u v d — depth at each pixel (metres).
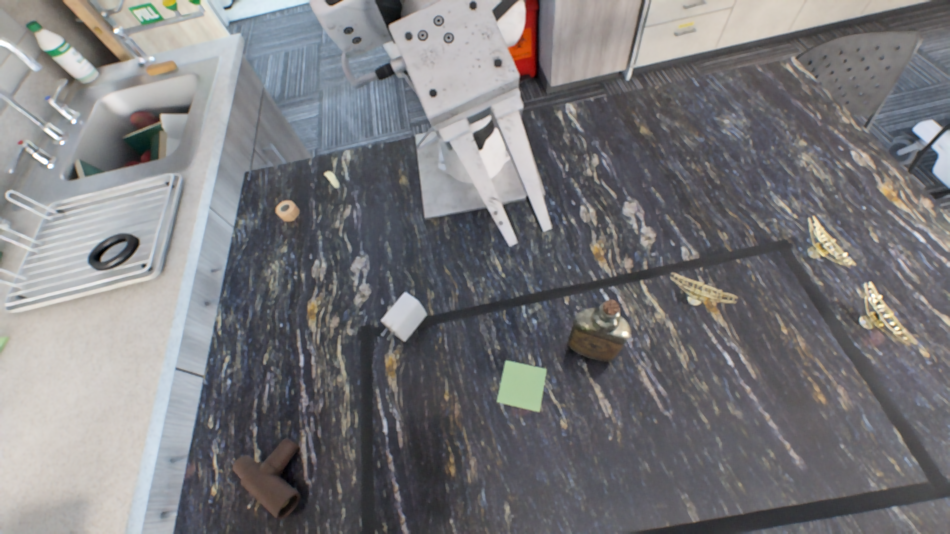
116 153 1.282
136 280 0.849
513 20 0.621
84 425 0.713
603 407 0.652
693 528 0.557
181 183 0.998
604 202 0.860
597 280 0.769
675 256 0.775
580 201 0.869
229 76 1.244
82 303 0.855
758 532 0.546
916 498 0.543
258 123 1.431
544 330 0.731
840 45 1.151
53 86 1.275
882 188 0.795
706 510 0.566
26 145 1.059
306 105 2.616
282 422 0.703
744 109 0.949
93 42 1.489
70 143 1.162
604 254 0.796
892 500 0.545
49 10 1.339
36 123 1.108
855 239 0.747
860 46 1.158
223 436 0.703
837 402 0.614
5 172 1.010
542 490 0.603
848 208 0.782
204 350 0.916
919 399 0.602
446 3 0.282
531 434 0.645
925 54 2.174
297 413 0.708
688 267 0.759
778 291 0.714
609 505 0.583
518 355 0.713
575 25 1.967
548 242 0.826
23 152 1.052
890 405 0.603
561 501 0.593
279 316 0.814
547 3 1.970
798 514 0.550
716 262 0.757
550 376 0.688
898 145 1.791
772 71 1.003
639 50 2.174
